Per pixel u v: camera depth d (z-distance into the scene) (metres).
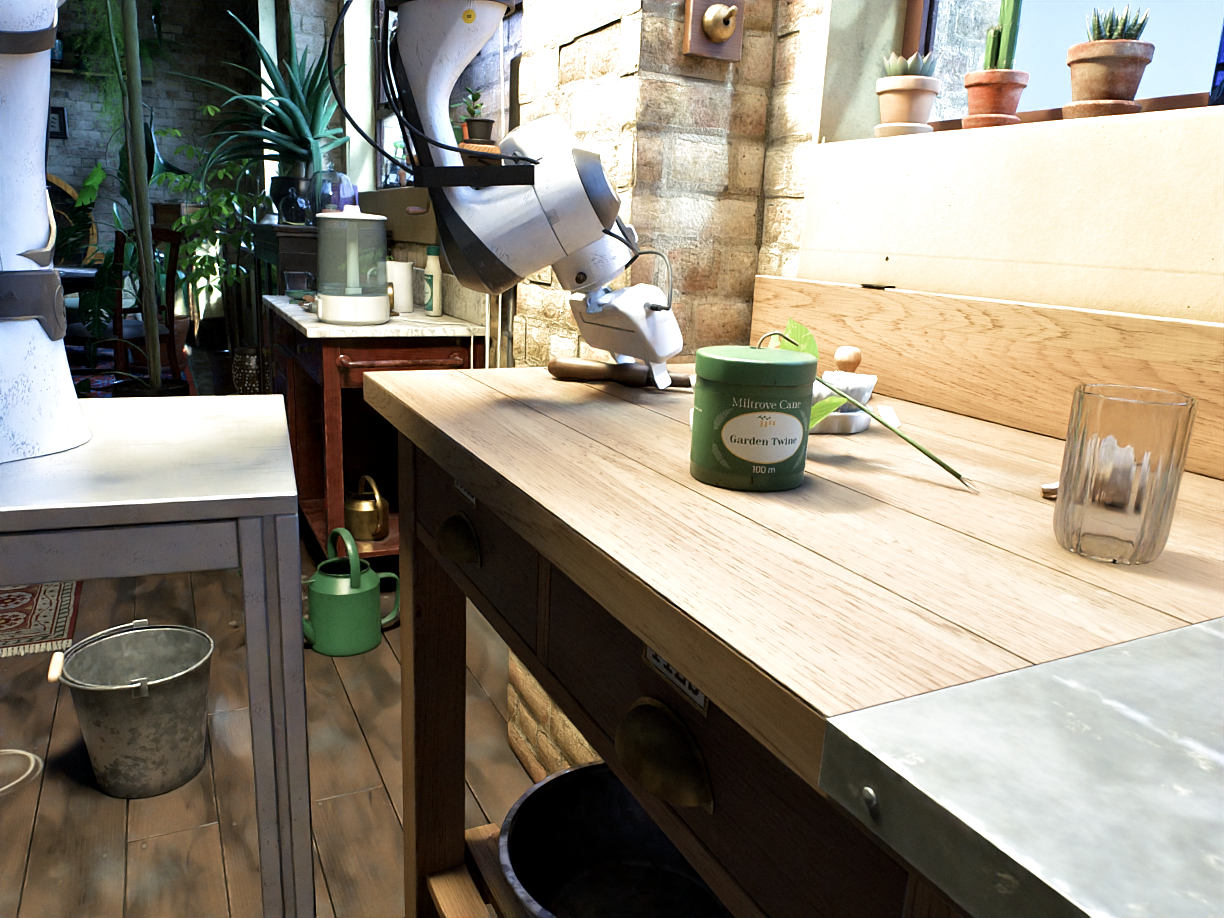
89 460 0.685
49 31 0.605
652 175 1.242
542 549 0.605
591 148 1.334
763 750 0.457
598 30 1.299
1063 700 0.367
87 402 0.893
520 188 0.862
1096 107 0.881
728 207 1.311
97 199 7.494
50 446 0.696
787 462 0.654
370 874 1.493
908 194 1.068
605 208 0.870
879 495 0.660
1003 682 0.381
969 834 0.285
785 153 1.280
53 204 7.073
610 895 1.176
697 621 0.432
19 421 0.676
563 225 0.864
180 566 0.614
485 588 0.851
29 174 0.665
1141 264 0.819
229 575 2.719
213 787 1.702
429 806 1.179
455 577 0.940
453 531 0.875
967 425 0.942
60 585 2.563
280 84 3.539
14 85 0.618
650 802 0.574
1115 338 0.828
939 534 0.576
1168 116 0.787
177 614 2.435
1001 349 0.943
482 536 0.848
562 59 1.412
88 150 7.381
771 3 1.258
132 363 6.185
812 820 0.424
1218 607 0.474
